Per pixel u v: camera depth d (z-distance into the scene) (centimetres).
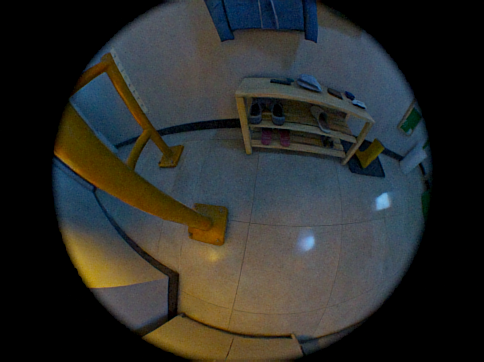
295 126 58.0
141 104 74.6
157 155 102.8
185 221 39.4
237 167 81.2
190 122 100.6
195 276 49.6
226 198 72.0
